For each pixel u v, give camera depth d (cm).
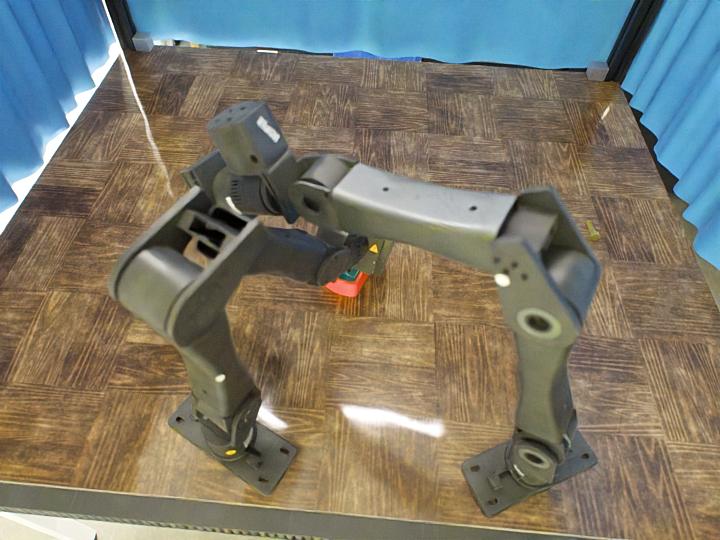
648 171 111.5
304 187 51.7
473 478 70.2
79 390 77.8
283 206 57.0
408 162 111.6
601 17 125.4
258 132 52.9
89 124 117.3
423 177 108.7
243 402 62.9
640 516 68.6
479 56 136.4
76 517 70.4
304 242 59.0
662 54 114.8
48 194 103.3
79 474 70.4
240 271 45.3
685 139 106.2
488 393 79.0
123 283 41.9
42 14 108.5
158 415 75.7
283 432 74.6
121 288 42.1
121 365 80.5
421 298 89.6
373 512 68.2
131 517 67.5
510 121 121.4
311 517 67.9
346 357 82.2
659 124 117.7
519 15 126.8
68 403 76.5
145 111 120.7
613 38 130.5
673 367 82.4
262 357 81.9
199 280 40.9
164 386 78.5
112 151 111.7
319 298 89.1
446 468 71.9
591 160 113.3
